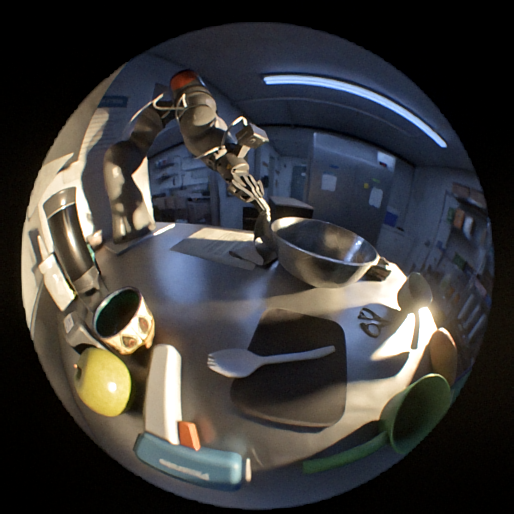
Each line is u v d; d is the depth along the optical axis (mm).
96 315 89
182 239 441
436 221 872
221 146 237
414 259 1512
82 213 294
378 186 1327
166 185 3321
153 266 295
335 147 1315
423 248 1262
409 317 172
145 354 124
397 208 1815
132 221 396
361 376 111
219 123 224
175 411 67
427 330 127
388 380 91
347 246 313
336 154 1352
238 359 141
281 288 260
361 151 1183
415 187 1276
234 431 72
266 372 131
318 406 91
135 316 107
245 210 2019
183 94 163
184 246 392
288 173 4864
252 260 334
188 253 356
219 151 249
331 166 1476
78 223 87
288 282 275
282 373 129
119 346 86
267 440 64
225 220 1973
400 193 1625
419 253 1373
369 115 642
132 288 139
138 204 406
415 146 586
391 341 142
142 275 261
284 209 1218
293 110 1223
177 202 2822
